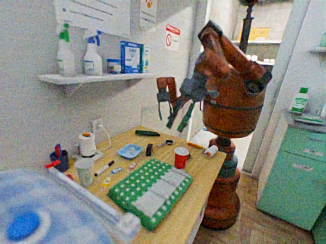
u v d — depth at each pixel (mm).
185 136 2411
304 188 1294
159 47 1448
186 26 1772
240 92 986
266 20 3346
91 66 815
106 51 994
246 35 1031
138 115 1440
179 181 746
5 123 671
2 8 581
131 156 940
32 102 733
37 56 705
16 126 705
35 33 679
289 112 1542
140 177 756
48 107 795
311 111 1577
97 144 1096
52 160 777
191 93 586
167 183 728
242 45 1057
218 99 1072
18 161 745
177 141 1217
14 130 702
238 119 1052
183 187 725
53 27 728
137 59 1084
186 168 916
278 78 1737
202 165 953
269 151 1745
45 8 686
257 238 1327
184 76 2060
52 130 839
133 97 1320
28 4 638
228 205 1367
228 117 1065
